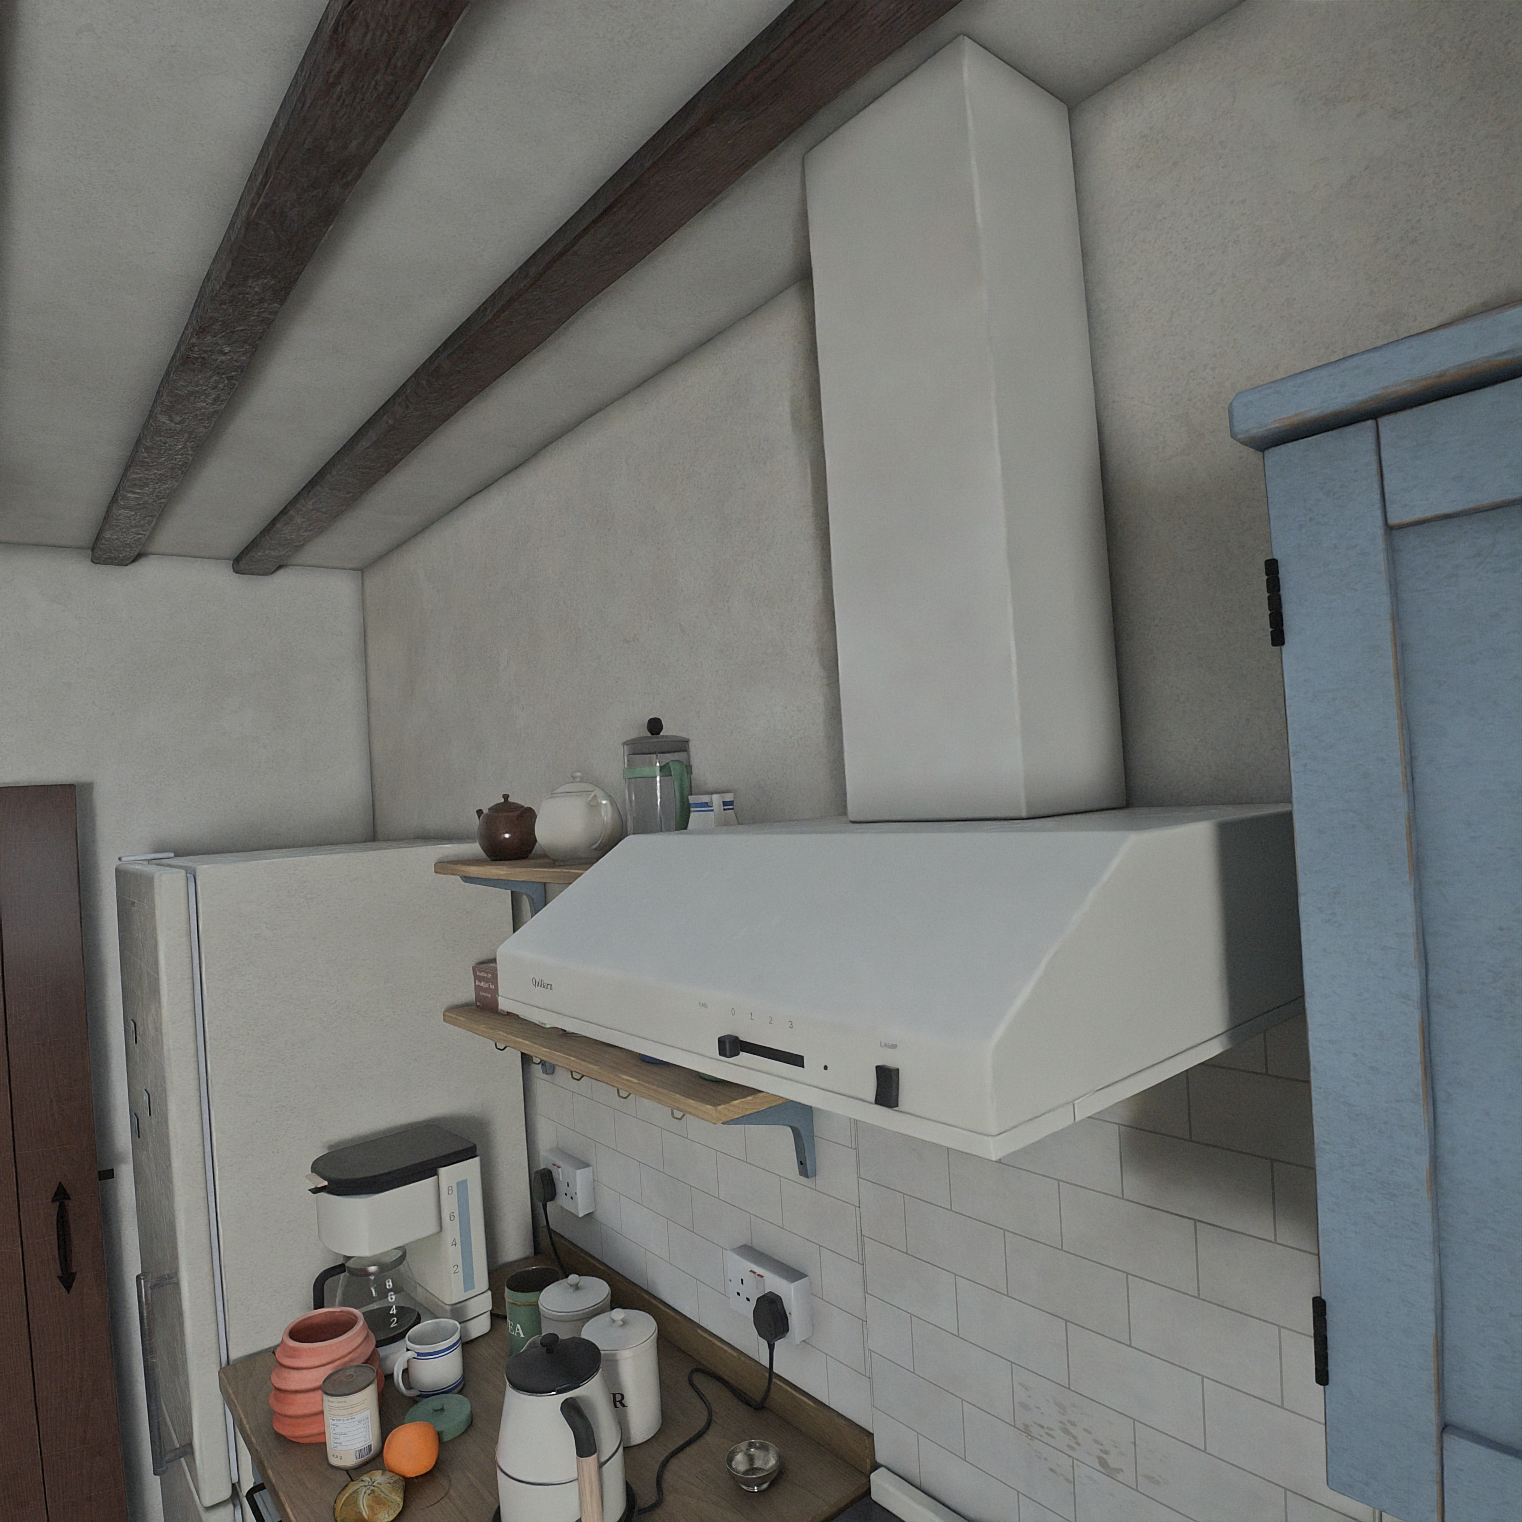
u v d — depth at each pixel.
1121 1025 0.599
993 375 0.880
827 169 1.030
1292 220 0.842
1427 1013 0.512
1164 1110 0.957
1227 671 0.905
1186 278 0.920
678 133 0.977
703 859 0.927
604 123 0.990
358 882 1.848
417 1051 1.897
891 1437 1.258
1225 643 0.906
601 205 1.096
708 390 1.504
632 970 0.797
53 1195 2.092
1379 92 0.782
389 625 2.622
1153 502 0.956
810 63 0.876
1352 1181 0.534
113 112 0.909
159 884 1.639
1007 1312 1.110
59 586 2.328
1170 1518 0.956
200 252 1.160
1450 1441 0.496
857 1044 0.592
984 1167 1.131
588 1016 0.844
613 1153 1.782
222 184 1.036
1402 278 0.778
